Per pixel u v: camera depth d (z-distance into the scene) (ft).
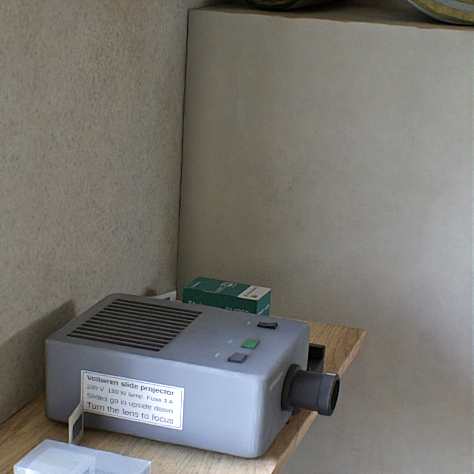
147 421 3.937
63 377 3.996
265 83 5.235
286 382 3.977
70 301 4.523
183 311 4.340
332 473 5.758
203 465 3.854
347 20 5.061
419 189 5.154
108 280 4.867
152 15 4.856
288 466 5.829
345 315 5.465
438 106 5.010
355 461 5.693
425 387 5.445
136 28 4.713
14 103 3.821
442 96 4.990
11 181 3.891
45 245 4.225
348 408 5.614
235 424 3.827
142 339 4.025
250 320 4.279
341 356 4.903
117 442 3.991
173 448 3.968
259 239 5.488
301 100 5.205
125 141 4.798
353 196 5.266
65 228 4.368
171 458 3.893
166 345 3.985
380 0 6.645
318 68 5.132
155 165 5.182
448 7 5.078
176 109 5.325
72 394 4.006
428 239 5.213
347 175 5.244
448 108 4.998
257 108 5.285
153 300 4.448
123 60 4.639
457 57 4.917
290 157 5.307
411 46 4.967
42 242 4.197
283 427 4.179
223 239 5.550
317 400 3.954
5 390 4.101
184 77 5.358
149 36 4.863
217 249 5.577
